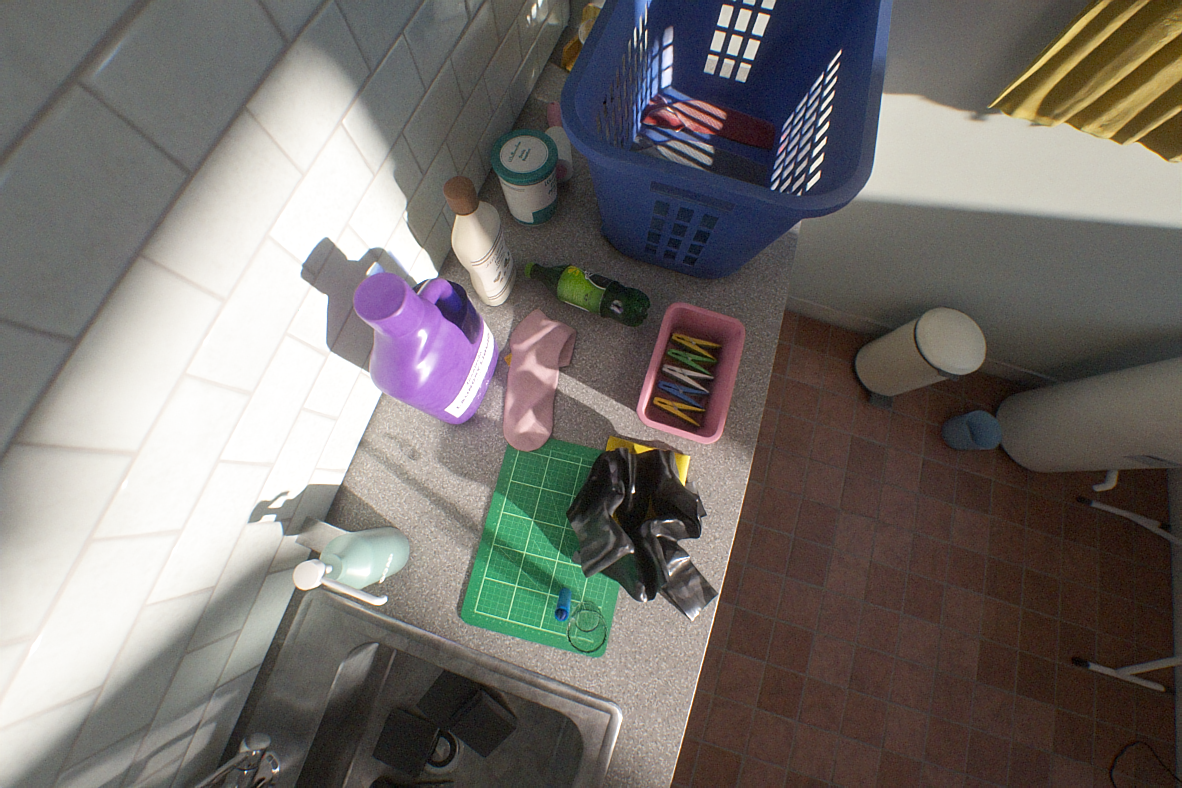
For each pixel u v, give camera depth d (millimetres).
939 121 819
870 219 1121
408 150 510
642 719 525
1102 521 1446
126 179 248
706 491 604
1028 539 1432
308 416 489
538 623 555
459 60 547
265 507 461
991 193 923
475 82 602
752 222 490
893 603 1379
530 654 547
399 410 637
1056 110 669
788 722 1285
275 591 521
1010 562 1412
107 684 333
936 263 1184
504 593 565
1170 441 1027
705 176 428
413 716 663
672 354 634
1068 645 1336
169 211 280
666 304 684
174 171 273
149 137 254
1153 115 629
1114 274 1001
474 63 583
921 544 1430
